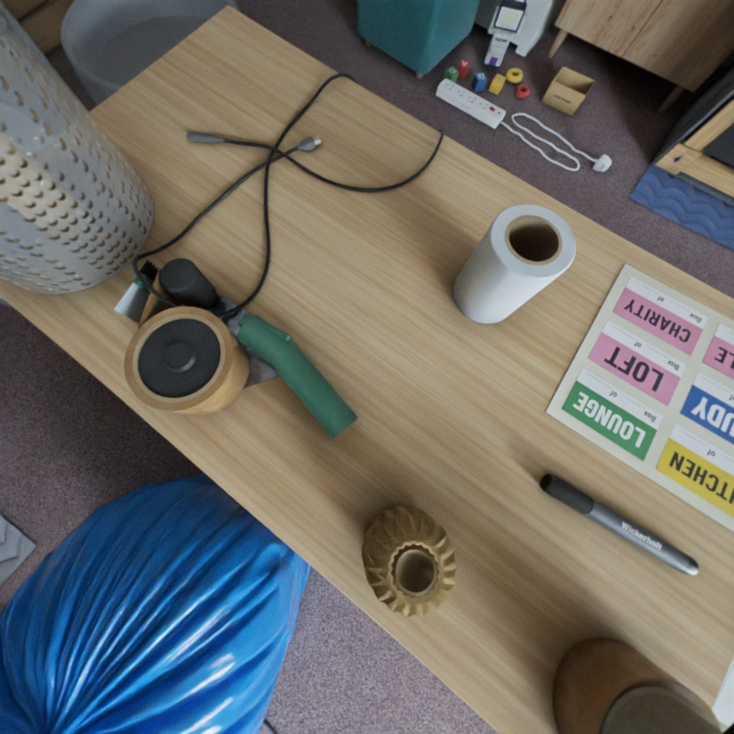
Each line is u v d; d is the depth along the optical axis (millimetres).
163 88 424
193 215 375
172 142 402
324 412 274
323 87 421
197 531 451
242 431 312
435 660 267
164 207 377
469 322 346
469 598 279
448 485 303
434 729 826
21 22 1287
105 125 406
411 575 231
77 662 345
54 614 373
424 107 1378
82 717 335
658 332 346
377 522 255
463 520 295
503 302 295
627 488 305
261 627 436
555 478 292
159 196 381
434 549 230
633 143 1345
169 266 296
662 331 347
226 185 387
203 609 398
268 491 298
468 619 275
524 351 339
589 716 229
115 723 332
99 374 323
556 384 330
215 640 397
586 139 1348
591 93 1414
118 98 418
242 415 316
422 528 238
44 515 935
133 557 408
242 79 432
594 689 236
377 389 325
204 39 449
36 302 342
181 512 472
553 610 278
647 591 283
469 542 290
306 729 820
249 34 454
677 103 1405
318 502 296
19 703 340
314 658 858
